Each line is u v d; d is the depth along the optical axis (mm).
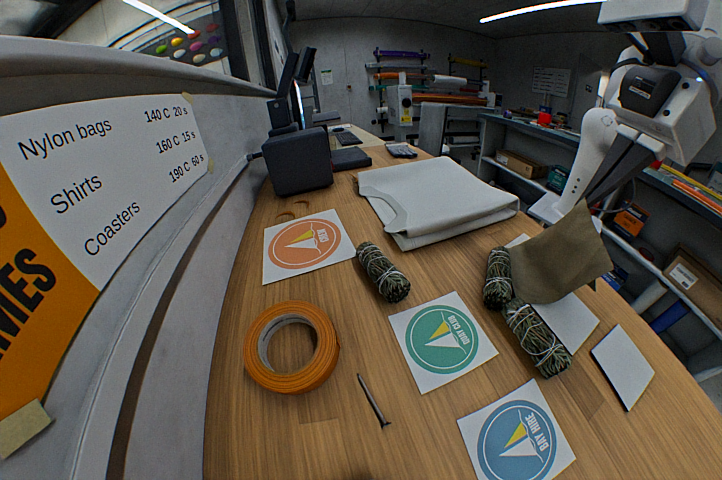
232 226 379
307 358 203
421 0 1877
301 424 141
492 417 124
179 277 189
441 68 3415
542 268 222
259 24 985
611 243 784
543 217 415
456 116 4079
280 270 321
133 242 126
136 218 133
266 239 394
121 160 113
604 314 163
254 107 650
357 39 2792
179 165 216
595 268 119
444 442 117
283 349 212
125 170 119
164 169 184
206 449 102
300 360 201
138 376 86
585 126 275
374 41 2871
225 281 302
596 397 94
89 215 78
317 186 538
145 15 1231
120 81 95
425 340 209
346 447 123
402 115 2380
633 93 61
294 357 204
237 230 400
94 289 73
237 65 590
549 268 202
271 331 225
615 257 757
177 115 206
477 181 478
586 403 95
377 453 117
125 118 112
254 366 172
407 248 326
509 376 153
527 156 1368
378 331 227
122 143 113
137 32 1343
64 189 54
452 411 140
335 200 499
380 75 3183
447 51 3186
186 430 101
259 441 122
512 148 1536
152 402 85
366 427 139
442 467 98
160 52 1766
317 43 2689
